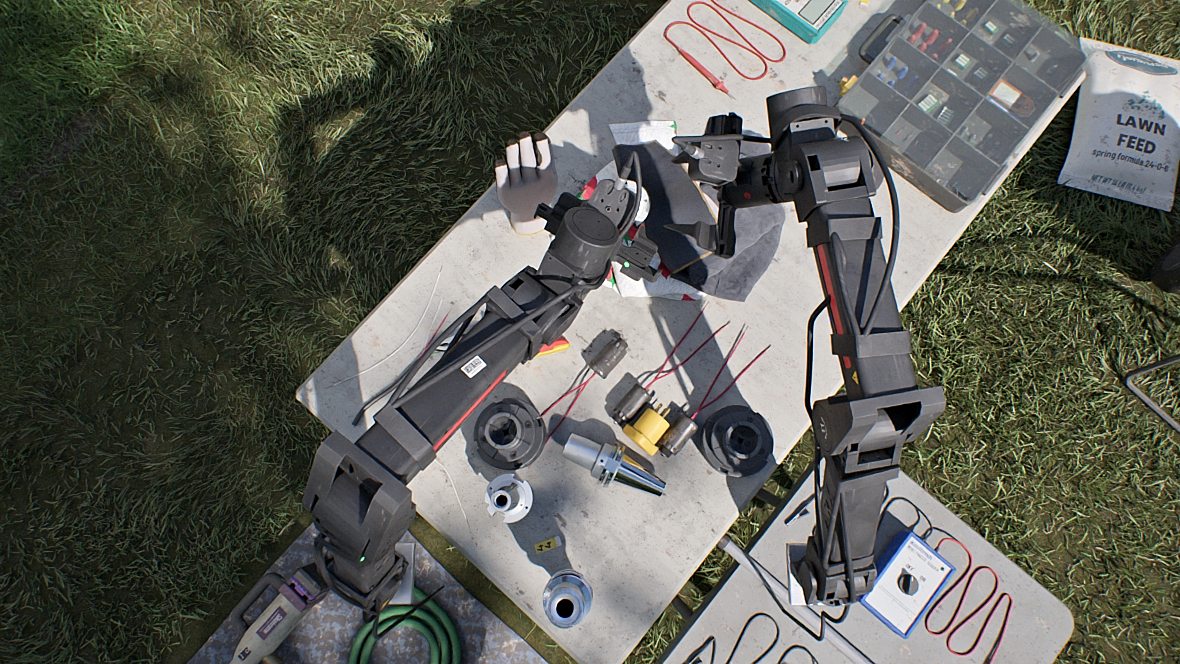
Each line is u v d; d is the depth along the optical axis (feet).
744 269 3.414
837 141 2.172
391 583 2.754
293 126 6.279
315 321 5.888
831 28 3.747
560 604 2.812
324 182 6.162
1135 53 6.352
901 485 3.841
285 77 6.380
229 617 5.389
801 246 3.488
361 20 6.503
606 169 3.546
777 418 3.307
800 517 3.784
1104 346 5.776
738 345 3.382
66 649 5.316
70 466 5.647
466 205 6.034
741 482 3.245
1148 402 5.687
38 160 6.203
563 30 6.415
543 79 6.369
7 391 5.779
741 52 3.718
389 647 5.344
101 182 6.170
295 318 5.859
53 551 5.508
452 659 5.278
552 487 3.243
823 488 2.548
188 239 6.053
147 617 5.402
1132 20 6.482
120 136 6.263
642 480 3.096
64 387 5.783
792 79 3.683
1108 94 6.049
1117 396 5.744
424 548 5.495
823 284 2.202
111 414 5.734
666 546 3.186
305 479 5.620
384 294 5.944
